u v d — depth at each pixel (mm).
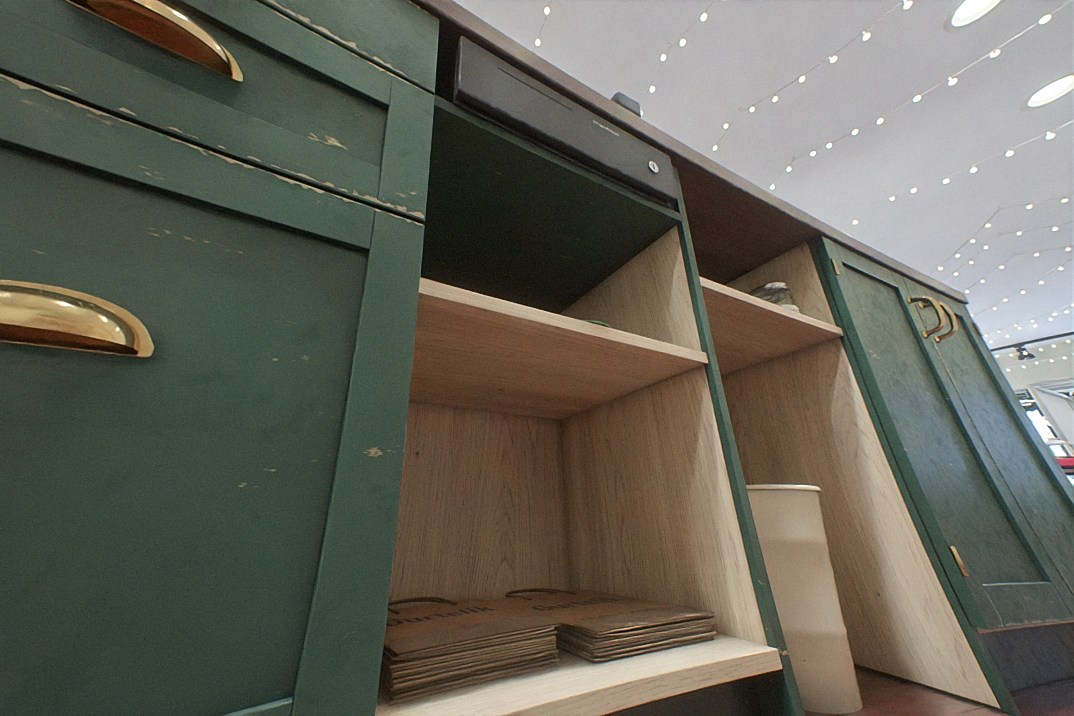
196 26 365
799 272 1030
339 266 384
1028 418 1219
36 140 305
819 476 919
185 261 325
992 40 2214
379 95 469
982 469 965
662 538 665
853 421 883
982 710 691
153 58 370
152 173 330
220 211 350
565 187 665
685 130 2518
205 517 280
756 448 1045
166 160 338
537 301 1000
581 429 897
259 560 285
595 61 2140
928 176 2966
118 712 241
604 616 525
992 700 701
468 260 840
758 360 1056
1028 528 935
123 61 358
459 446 825
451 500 780
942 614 747
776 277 1077
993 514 906
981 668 712
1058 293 4556
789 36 2092
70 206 306
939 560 758
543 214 720
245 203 355
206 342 313
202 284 325
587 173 652
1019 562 873
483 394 772
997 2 2074
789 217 949
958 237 3606
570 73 2190
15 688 231
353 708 278
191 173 343
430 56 533
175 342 304
